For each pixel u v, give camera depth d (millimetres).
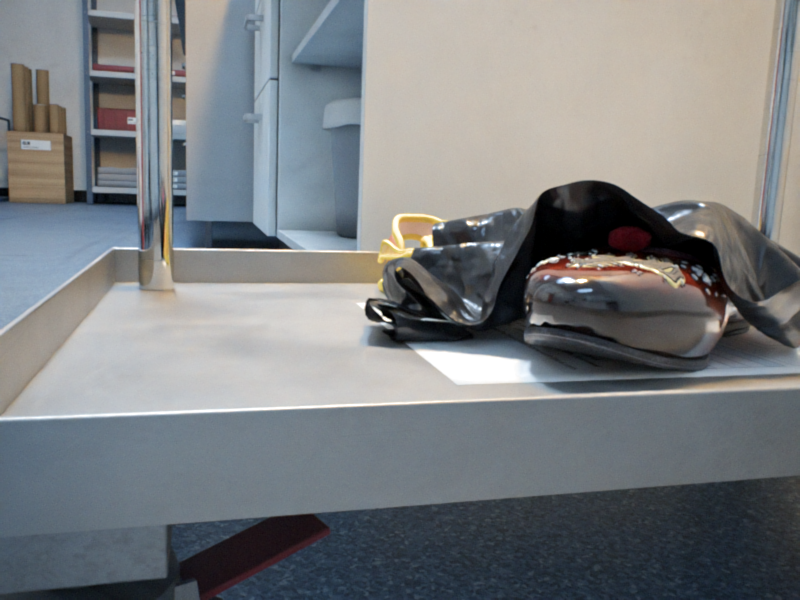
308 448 181
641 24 740
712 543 433
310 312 460
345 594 364
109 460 169
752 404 214
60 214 3610
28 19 5013
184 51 3604
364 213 698
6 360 250
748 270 370
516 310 387
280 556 230
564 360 355
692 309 318
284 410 178
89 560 181
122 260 557
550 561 404
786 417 217
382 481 187
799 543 437
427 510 462
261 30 1642
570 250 383
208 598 218
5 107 5063
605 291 296
